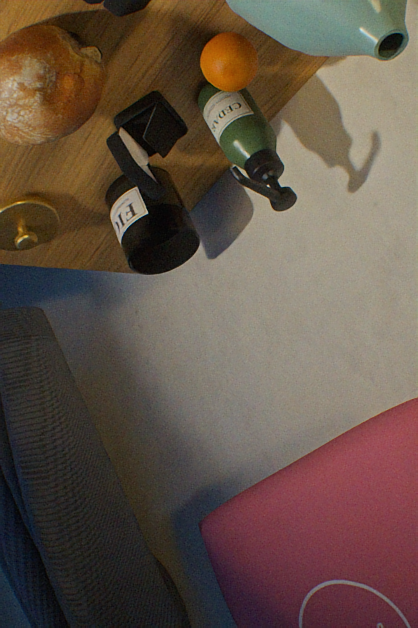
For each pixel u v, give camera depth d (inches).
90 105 16.27
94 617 23.32
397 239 18.89
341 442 17.03
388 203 19.15
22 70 14.44
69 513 25.49
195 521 25.98
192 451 26.24
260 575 18.67
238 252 24.40
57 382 28.43
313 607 17.15
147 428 28.76
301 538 17.56
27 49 14.40
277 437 22.57
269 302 23.08
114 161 21.74
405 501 15.12
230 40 17.10
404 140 18.64
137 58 17.80
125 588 24.65
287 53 19.93
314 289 21.45
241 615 19.82
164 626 24.04
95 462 26.88
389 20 11.26
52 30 14.91
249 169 18.64
